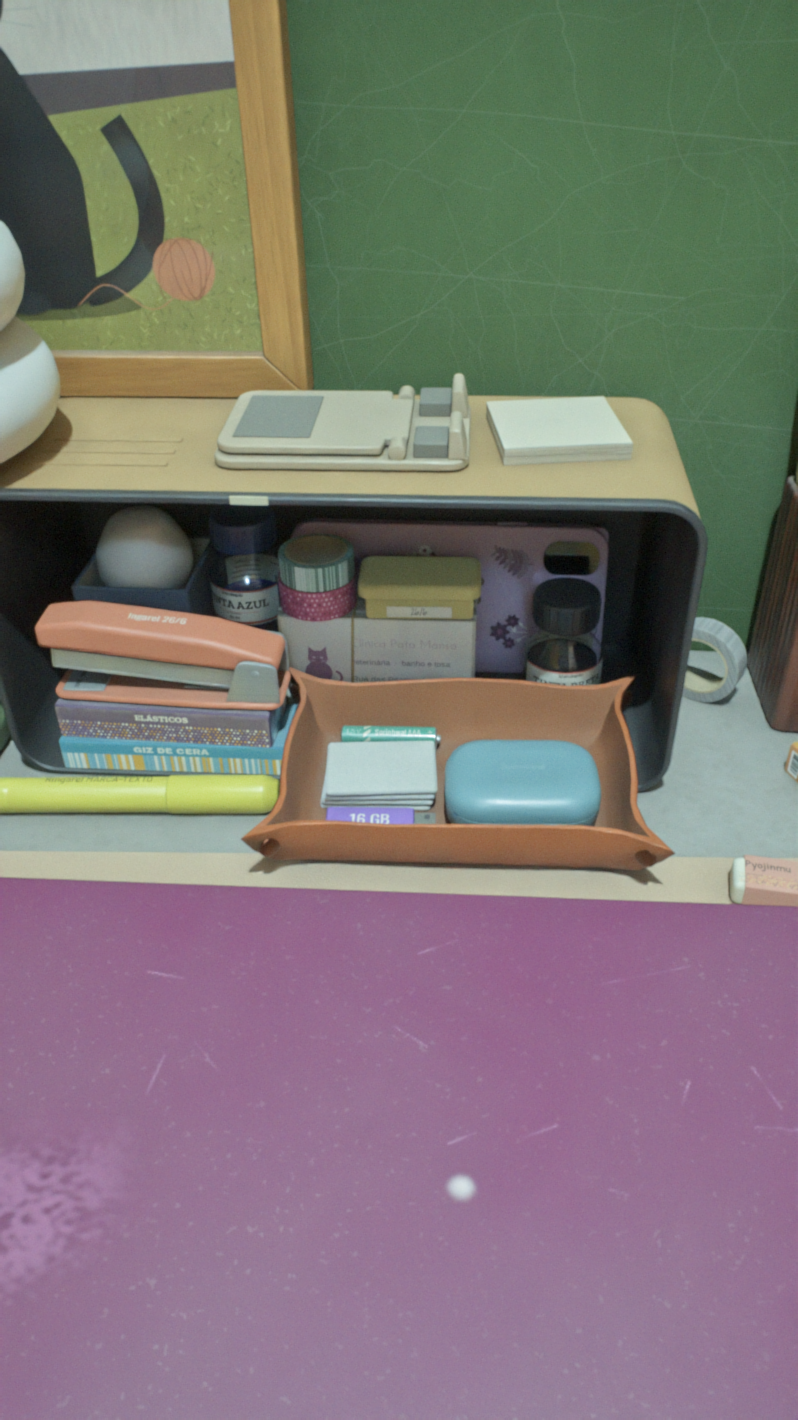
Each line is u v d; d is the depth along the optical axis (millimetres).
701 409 476
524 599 510
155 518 482
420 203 435
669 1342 253
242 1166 289
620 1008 326
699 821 446
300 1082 308
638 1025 321
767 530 508
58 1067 314
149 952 346
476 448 422
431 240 443
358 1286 264
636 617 529
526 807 413
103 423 449
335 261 451
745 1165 287
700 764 476
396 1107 302
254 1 380
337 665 494
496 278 450
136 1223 277
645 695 496
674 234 434
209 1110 302
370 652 488
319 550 487
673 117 409
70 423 450
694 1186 282
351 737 472
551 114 412
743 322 452
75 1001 332
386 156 425
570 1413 242
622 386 472
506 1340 254
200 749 464
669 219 431
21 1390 248
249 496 390
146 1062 314
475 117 415
